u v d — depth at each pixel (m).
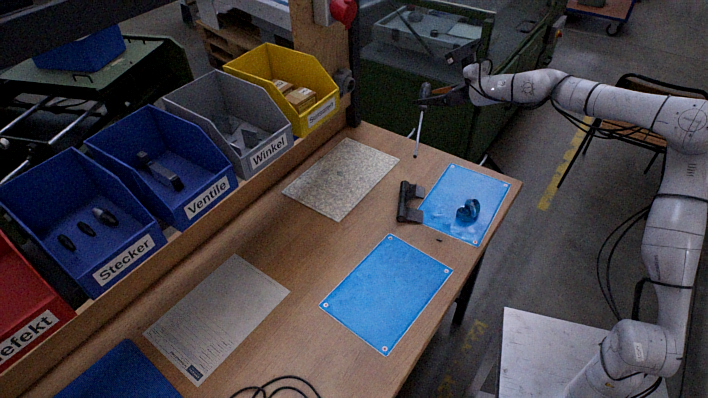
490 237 1.135
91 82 1.985
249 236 1.158
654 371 0.712
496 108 2.399
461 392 1.677
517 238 2.250
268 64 1.074
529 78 0.893
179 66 2.437
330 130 1.460
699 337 1.805
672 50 3.847
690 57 3.740
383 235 1.148
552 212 2.381
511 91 0.942
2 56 0.581
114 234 0.744
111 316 0.980
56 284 0.675
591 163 2.684
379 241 1.133
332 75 1.291
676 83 3.402
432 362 1.771
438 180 1.301
